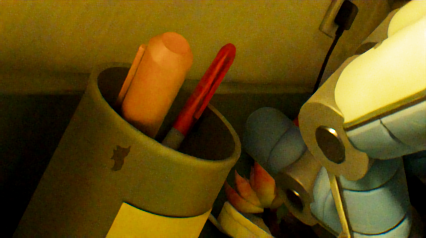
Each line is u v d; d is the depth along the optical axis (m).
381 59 0.066
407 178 0.102
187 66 0.132
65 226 0.135
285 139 0.127
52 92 0.183
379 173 0.078
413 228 0.091
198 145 0.198
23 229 0.146
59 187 0.140
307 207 0.119
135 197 0.135
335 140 0.076
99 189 0.134
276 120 0.132
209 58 0.350
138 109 0.135
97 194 0.134
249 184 0.289
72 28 0.209
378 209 0.081
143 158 0.134
